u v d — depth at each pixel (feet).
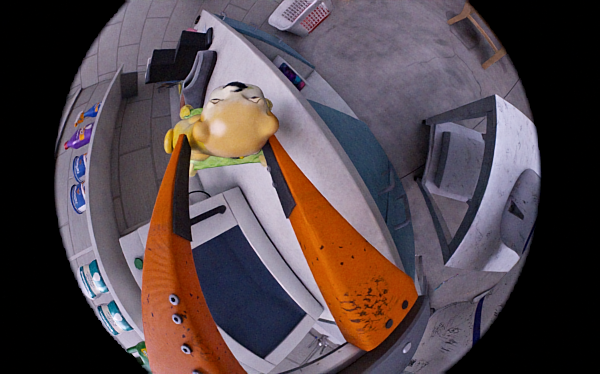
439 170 1.532
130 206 0.957
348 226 0.167
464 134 1.097
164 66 0.750
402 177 2.647
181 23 1.150
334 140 0.576
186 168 0.189
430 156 1.695
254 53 0.606
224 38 0.732
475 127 1.109
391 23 1.407
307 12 1.863
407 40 1.434
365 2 1.373
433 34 0.876
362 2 1.416
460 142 1.051
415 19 0.929
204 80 0.955
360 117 2.888
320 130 0.537
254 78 0.656
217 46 0.819
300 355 1.145
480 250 0.292
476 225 0.359
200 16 1.012
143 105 1.457
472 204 0.441
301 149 0.610
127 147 1.103
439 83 1.436
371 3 1.308
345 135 0.927
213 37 0.839
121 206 0.830
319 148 0.557
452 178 1.261
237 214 0.918
